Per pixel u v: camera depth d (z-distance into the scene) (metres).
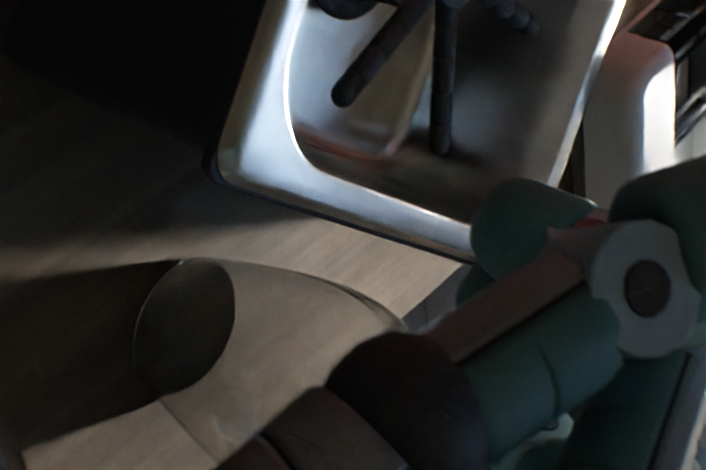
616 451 0.181
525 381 0.171
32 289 0.420
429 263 0.609
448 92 0.396
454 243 0.399
